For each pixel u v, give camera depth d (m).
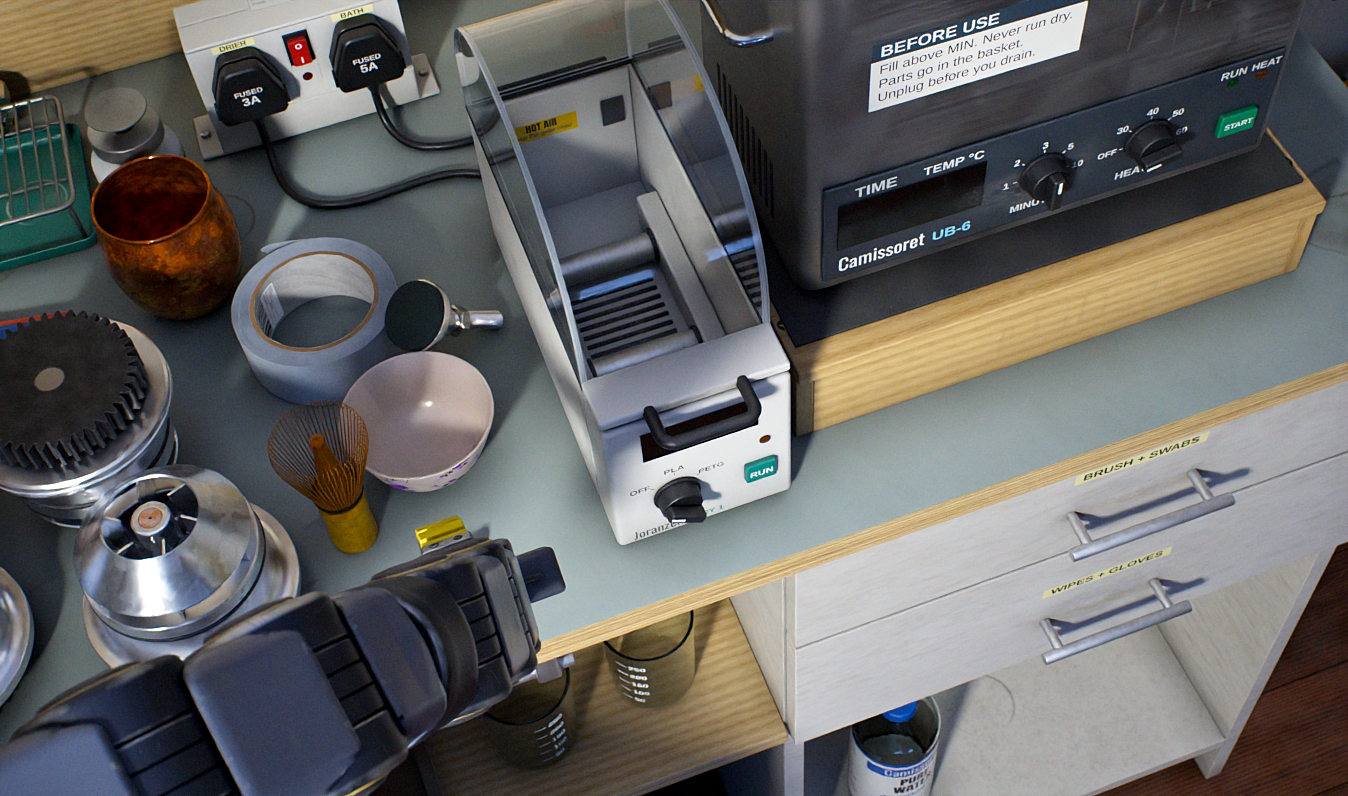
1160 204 1.117
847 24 0.896
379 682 0.517
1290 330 1.149
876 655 1.284
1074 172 1.064
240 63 1.199
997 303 1.079
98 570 0.964
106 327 1.050
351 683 0.501
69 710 0.445
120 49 1.332
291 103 1.265
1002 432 1.112
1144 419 1.113
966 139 1.006
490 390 1.090
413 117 1.301
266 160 1.283
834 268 1.053
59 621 1.063
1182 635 1.842
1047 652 1.325
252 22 1.209
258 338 1.127
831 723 1.355
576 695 1.389
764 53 0.972
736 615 1.425
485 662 0.608
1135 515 1.255
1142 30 0.986
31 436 1.005
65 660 1.047
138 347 1.067
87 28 1.306
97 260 1.233
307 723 0.483
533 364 1.161
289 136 1.289
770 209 1.073
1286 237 1.140
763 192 1.076
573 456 1.116
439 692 0.546
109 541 0.998
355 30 1.213
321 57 1.241
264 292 1.159
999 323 1.097
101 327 1.050
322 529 1.093
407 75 1.283
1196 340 1.148
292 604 0.500
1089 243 1.101
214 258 1.146
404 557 1.078
